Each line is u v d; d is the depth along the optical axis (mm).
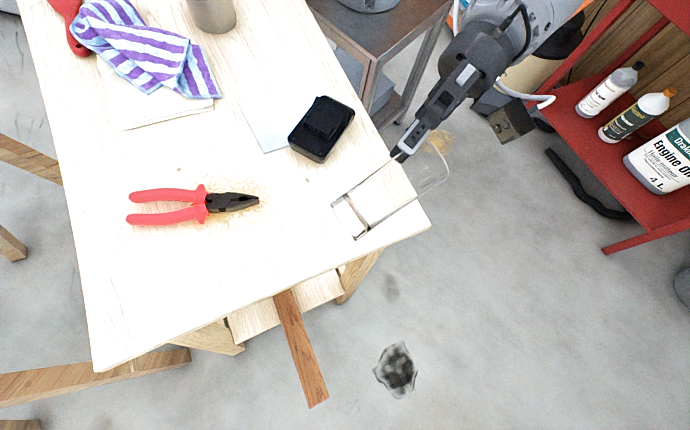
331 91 664
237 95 632
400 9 1078
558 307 1379
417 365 1224
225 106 618
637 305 1423
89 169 538
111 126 573
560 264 1459
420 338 1263
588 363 1304
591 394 1262
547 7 389
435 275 1371
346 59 1474
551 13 394
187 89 609
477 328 1304
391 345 1240
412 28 1049
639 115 1345
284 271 504
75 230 497
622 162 1442
